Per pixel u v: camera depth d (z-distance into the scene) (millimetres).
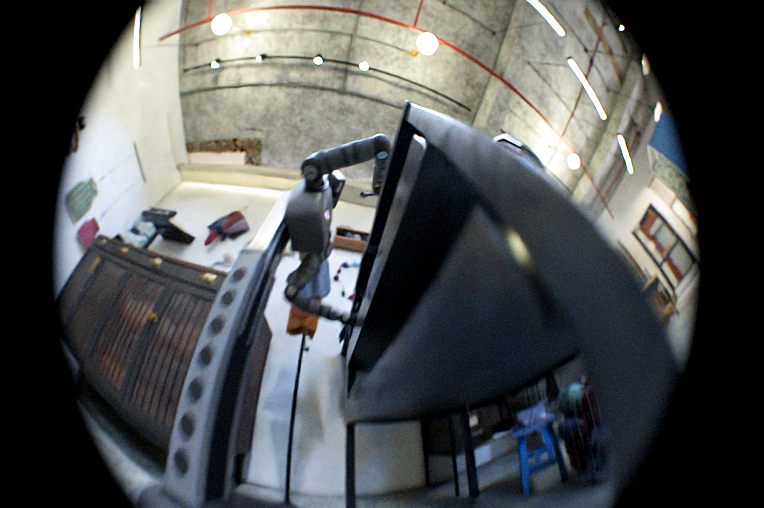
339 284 1860
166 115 1347
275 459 784
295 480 735
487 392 419
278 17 1212
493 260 99
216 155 2330
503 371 223
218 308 369
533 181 79
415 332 190
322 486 757
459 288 129
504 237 105
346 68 1822
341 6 1254
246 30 1208
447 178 276
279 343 1318
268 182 2552
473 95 2019
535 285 80
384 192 539
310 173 624
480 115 2105
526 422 560
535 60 1418
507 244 100
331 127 2377
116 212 904
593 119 1654
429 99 2129
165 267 674
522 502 307
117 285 437
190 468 132
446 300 144
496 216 322
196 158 2256
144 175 1298
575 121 1841
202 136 2051
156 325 491
